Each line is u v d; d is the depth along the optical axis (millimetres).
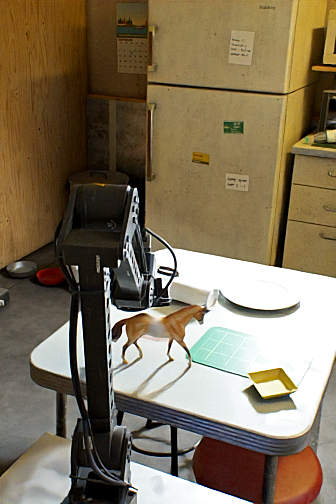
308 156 2876
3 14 3101
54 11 3474
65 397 1422
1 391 2417
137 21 3646
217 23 2704
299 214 3003
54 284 3307
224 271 1846
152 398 1238
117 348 1415
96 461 884
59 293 3248
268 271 1855
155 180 3140
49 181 3769
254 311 1607
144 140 3893
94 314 769
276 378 1304
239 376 1321
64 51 3639
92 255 725
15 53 3244
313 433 1989
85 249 721
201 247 3171
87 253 724
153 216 3227
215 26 2712
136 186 4048
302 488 1384
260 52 2670
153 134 3046
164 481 1046
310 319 1574
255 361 1375
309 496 1376
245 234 3033
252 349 1423
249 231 3018
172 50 2840
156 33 2842
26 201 3595
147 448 2129
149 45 2823
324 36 3230
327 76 3299
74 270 3157
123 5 3646
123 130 3932
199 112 2897
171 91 2918
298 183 2946
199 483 1422
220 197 3016
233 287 1714
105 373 818
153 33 2797
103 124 3979
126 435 903
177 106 2934
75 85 3816
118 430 902
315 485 1401
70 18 3627
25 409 2314
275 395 1235
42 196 3733
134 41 3702
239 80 2757
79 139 3983
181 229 3183
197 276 1806
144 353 1398
